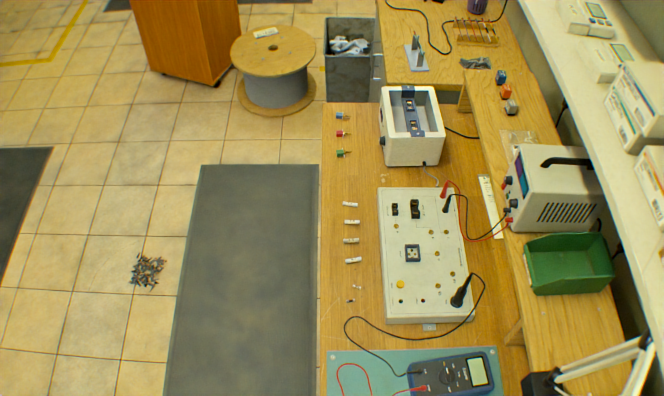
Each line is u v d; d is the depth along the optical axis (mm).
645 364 541
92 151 2518
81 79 2879
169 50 2636
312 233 2248
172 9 2386
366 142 1427
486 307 1128
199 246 2190
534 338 916
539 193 942
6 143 2547
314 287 2089
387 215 1228
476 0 1732
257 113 2683
